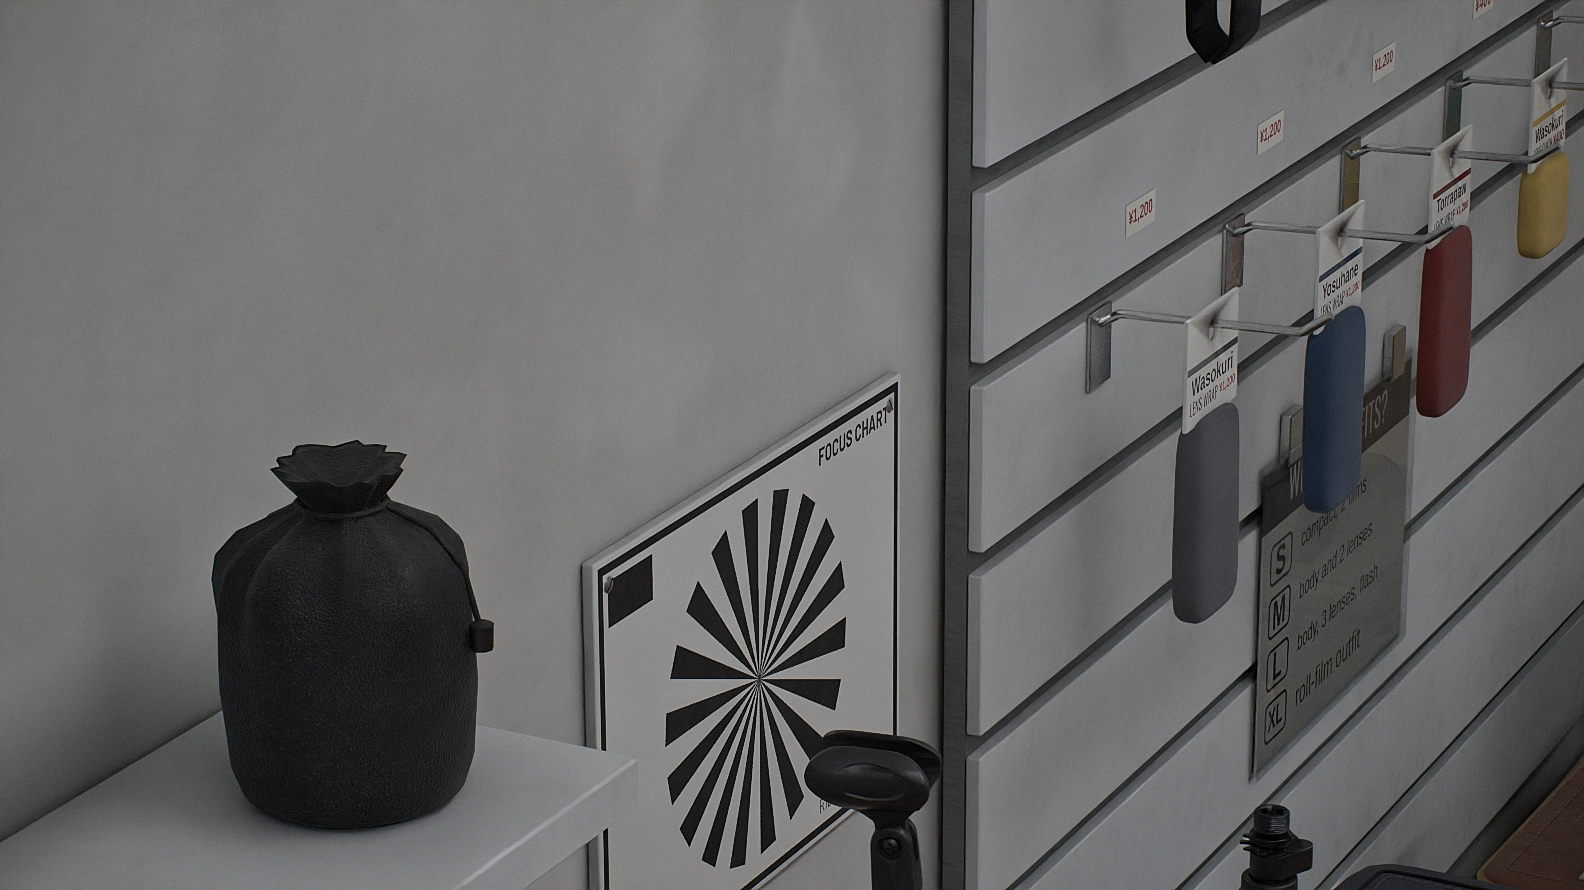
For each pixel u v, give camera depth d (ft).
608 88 5.554
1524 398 9.414
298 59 4.875
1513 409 9.347
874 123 6.313
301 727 4.494
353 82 4.989
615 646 5.763
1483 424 9.154
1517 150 9.077
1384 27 8.146
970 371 6.649
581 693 5.739
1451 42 8.543
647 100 5.656
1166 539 7.479
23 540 4.531
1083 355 6.992
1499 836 10.074
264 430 4.927
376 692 4.490
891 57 6.332
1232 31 6.685
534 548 5.559
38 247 4.477
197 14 4.678
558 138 5.453
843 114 6.211
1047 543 6.972
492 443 5.417
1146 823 7.604
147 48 4.602
